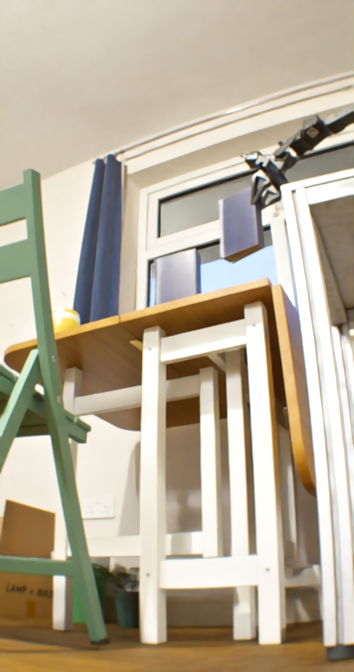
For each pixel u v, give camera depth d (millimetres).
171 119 2729
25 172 962
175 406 1759
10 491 2187
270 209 2423
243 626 978
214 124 2646
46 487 2115
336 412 701
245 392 1255
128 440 2048
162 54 2361
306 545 1581
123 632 1229
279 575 913
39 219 966
